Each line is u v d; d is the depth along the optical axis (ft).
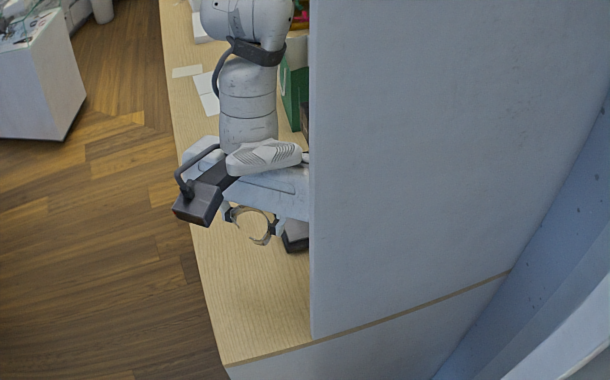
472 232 2.432
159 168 7.756
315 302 2.377
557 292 2.680
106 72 9.713
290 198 1.922
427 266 2.538
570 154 2.231
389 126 1.578
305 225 3.269
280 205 1.958
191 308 6.033
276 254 3.212
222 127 1.801
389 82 1.429
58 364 5.131
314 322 2.571
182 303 6.075
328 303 2.440
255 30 1.567
